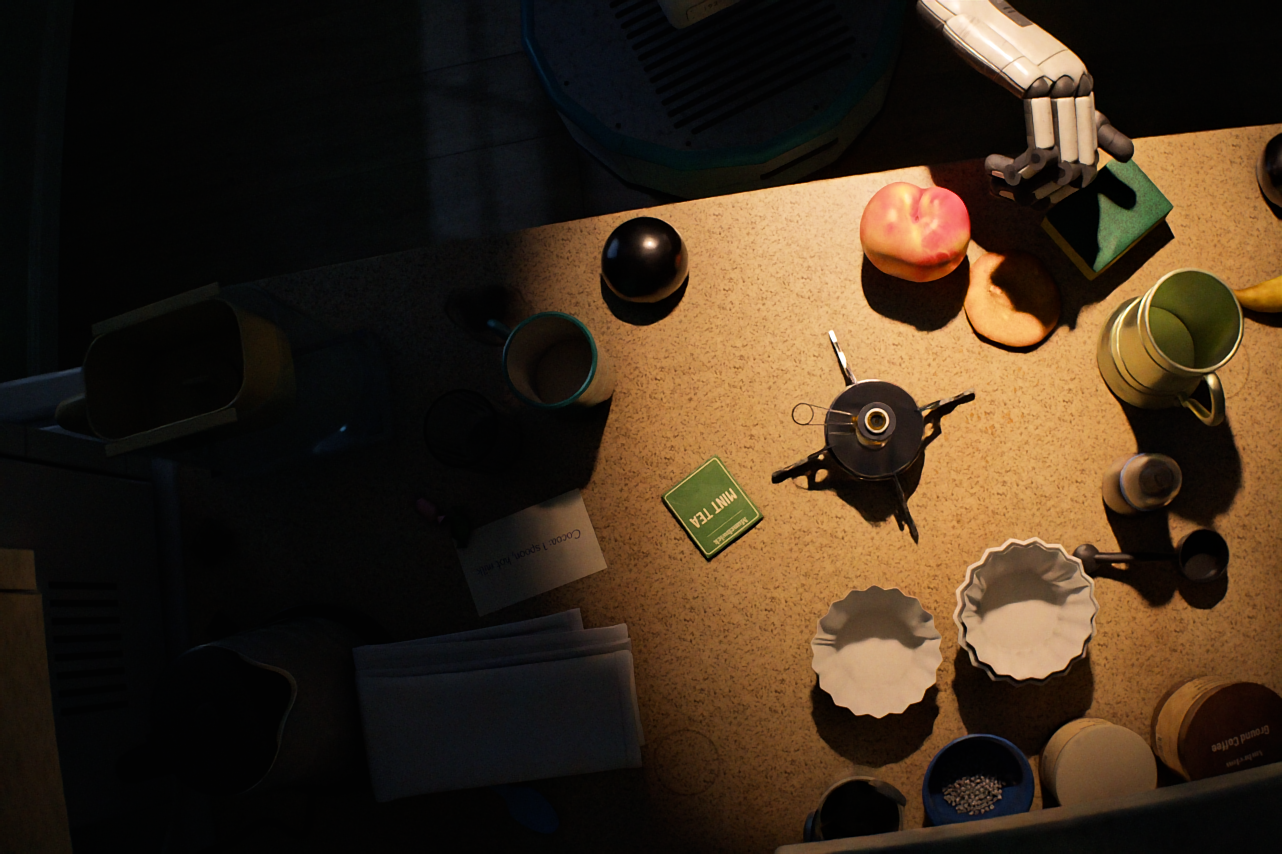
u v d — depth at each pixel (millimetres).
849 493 995
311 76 2151
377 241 2078
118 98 2218
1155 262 984
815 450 1005
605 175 2032
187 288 2125
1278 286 938
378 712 926
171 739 821
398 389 1067
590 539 1021
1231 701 815
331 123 2128
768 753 974
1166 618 940
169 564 1110
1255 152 983
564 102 1783
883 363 1007
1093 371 979
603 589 1014
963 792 938
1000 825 318
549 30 1803
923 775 952
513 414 1048
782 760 971
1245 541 938
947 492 983
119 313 2142
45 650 502
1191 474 954
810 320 1021
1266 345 959
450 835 1002
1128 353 910
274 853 1022
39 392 1166
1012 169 875
